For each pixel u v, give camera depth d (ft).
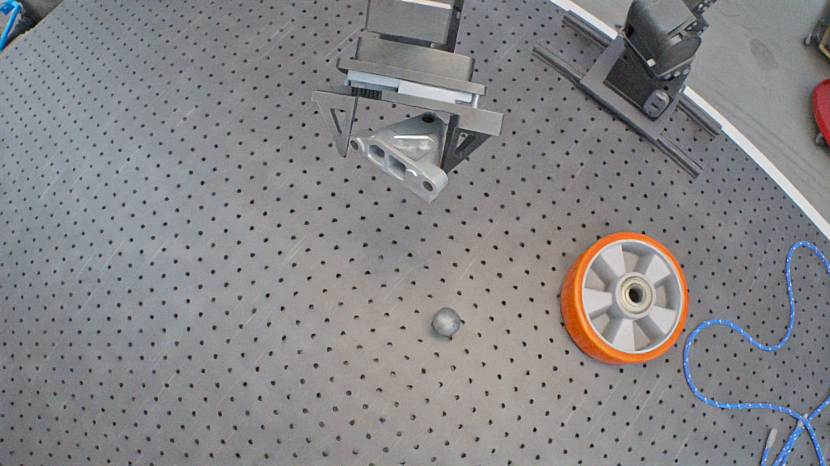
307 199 2.110
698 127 2.341
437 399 1.897
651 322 1.894
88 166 2.107
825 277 2.137
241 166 2.162
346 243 2.062
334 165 2.161
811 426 1.889
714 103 5.194
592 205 2.169
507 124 2.265
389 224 2.095
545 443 1.860
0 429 1.694
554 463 1.836
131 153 2.136
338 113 2.238
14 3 4.017
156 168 2.119
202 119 2.202
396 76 1.112
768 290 2.096
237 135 2.184
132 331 1.897
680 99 2.307
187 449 1.772
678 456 1.849
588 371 1.954
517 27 2.446
